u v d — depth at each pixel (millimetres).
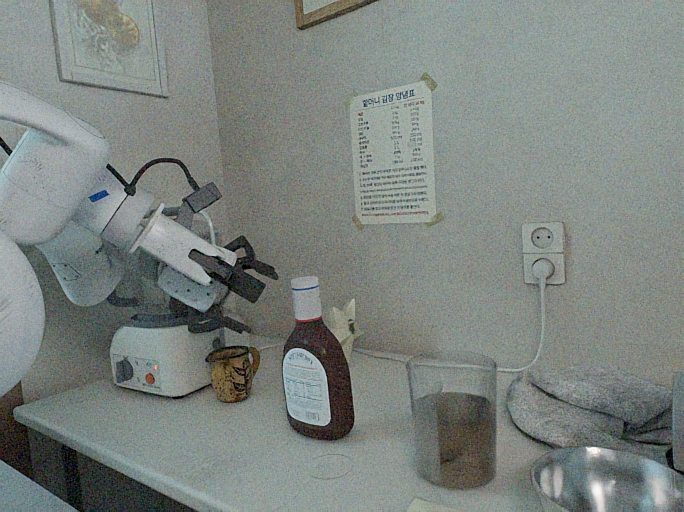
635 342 827
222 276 597
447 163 993
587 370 748
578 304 874
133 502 1183
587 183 843
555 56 851
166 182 1264
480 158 951
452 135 980
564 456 510
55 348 1043
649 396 649
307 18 1138
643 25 770
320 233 1218
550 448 634
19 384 978
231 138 1374
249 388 888
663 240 787
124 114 1173
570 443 595
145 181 1216
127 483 1171
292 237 1277
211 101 1383
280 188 1283
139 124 1204
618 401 638
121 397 950
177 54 1295
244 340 1037
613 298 840
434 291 1045
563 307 890
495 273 959
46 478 1027
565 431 610
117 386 1018
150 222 574
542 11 855
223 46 1350
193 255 592
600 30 806
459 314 1016
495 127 927
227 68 1351
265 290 1362
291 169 1252
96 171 487
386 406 808
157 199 1242
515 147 909
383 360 1057
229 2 1316
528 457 615
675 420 378
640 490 482
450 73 968
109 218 557
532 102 882
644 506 474
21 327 183
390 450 659
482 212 961
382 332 1139
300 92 1204
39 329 195
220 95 1381
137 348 936
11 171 458
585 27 818
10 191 458
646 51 772
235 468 643
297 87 1208
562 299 890
